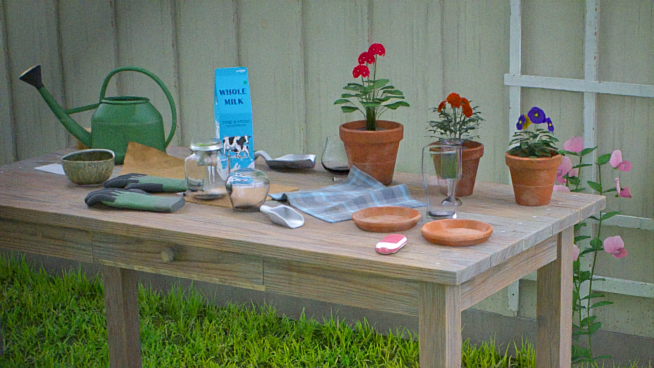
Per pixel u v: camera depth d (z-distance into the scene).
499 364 4.732
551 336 3.708
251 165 3.875
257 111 5.082
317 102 4.957
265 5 4.953
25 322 5.202
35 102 5.546
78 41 5.371
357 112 4.894
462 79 4.679
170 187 3.720
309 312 5.185
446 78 4.705
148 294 5.306
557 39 4.492
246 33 5.018
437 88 4.709
